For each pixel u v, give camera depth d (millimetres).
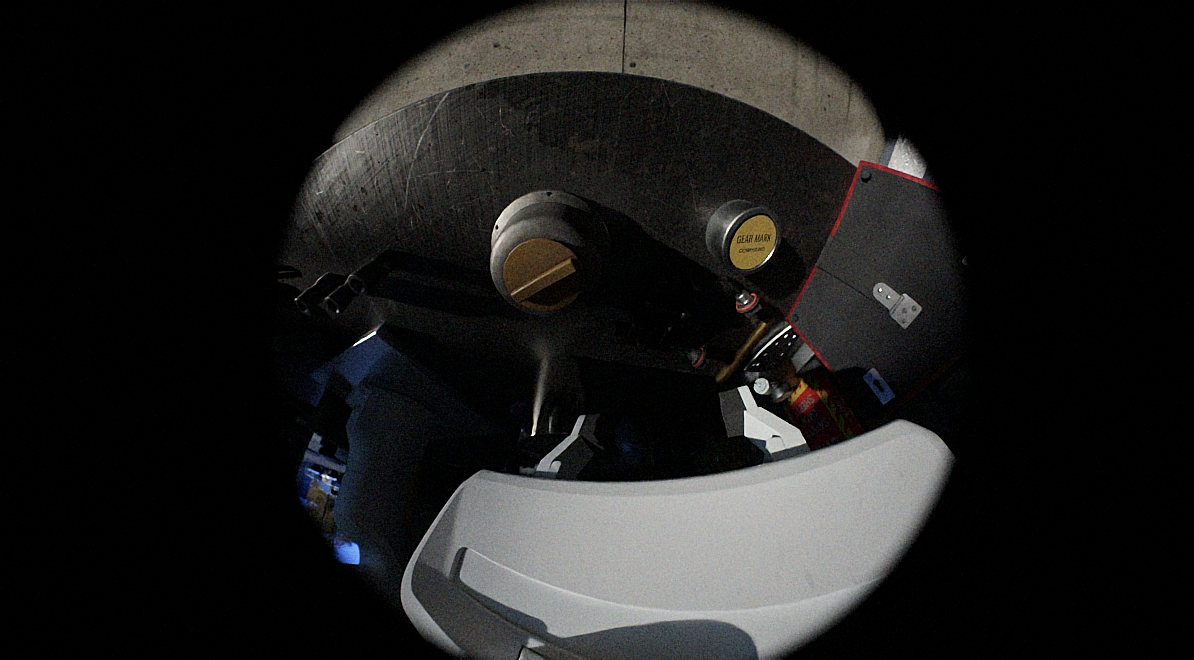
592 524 53
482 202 131
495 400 331
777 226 149
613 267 198
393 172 89
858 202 139
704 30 307
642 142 121
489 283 184
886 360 141
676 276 217
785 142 117
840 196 152
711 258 205
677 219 171
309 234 78
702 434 440
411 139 78
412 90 296
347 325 162
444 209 125
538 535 53
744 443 3473
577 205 139
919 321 101
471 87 69
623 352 293
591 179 137
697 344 308
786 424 64
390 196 100
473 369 266
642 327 230
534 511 62
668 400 431
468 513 65
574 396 229
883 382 145
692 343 305
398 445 219
